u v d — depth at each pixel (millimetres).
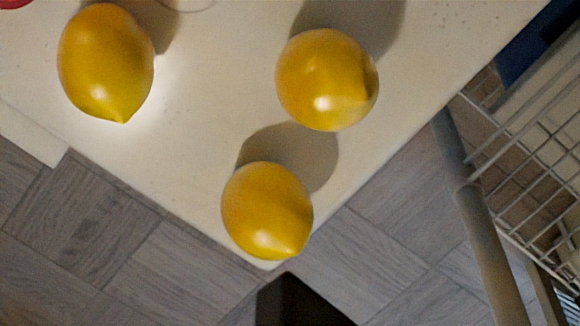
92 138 535
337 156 545
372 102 445
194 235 1747
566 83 753
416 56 502
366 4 482
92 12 443
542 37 761
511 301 510
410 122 530
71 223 1728
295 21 488
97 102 439
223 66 505
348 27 490
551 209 1713
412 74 509
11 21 485
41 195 1684
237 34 493
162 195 563
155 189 560
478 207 611
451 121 745
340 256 1783
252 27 490
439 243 1764
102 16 440
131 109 451
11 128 549
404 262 1795
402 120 529
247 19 487
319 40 442
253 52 500
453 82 512
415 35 493
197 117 527
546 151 798
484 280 545
